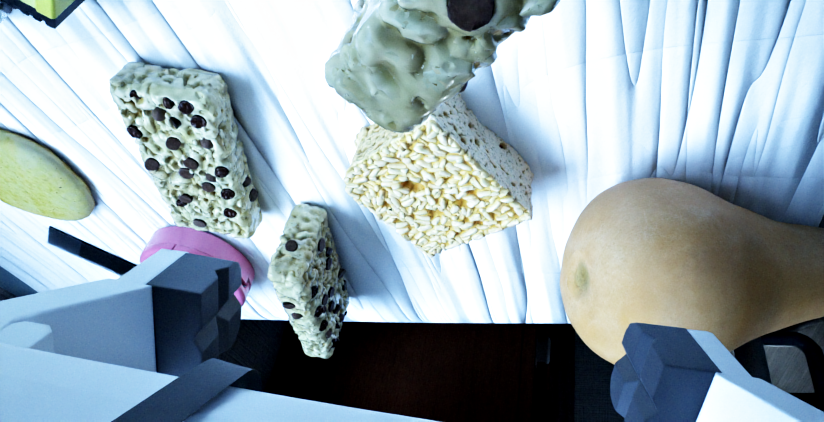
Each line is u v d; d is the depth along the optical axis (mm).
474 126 179
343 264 278
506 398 735
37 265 354
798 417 69
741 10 136
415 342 836
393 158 175
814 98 153
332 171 219
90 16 175
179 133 191
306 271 220
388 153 173
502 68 165
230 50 177
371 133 191
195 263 92
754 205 193
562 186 203
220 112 183
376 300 301
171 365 87
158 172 211
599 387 1410
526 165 194
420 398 774
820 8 132
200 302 83
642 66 155
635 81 160
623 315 159
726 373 80
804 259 170
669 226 154
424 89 69
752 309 156
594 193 203
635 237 157
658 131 174
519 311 283
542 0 58
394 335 855
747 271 154
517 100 174
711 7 137
